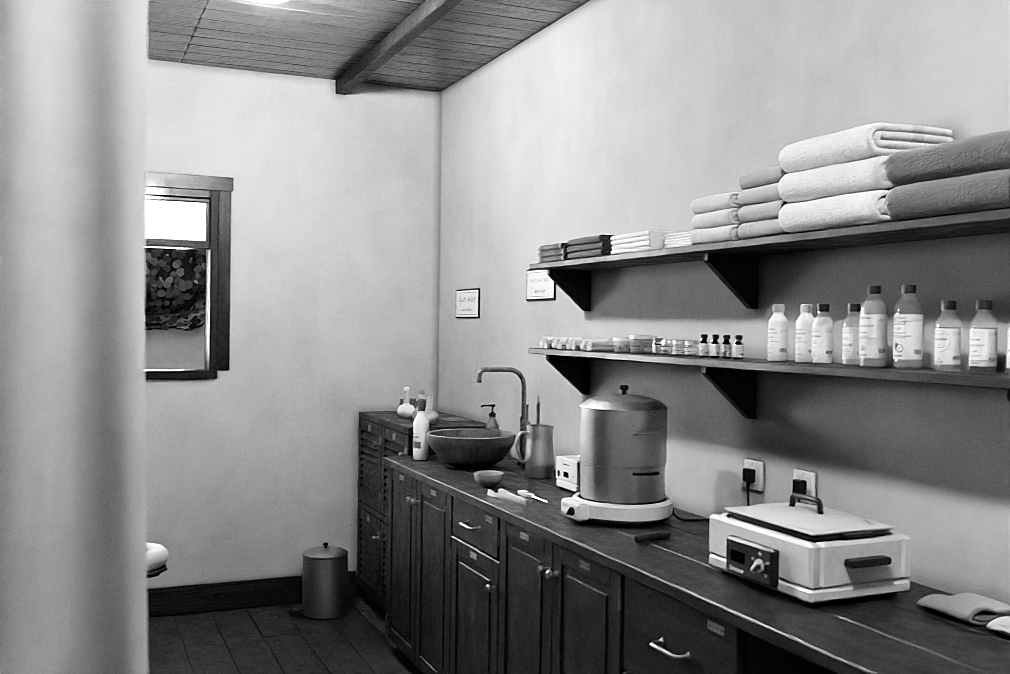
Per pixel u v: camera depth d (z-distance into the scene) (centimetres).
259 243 507.3
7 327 129.3
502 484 369.5
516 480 379.4
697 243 285.8
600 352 333.4
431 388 545.0
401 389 538.3
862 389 253.5
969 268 223.7
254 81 504.9
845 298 259.3
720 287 309.1
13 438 129.8
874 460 249.6
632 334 357.2
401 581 422.1
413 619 406.5
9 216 129.2
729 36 305.9
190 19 419.4
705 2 317.6
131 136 134.9
